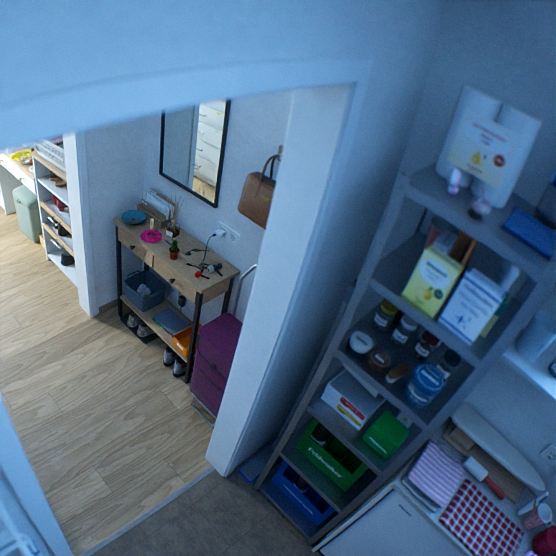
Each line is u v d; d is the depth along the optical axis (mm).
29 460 2319
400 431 1366
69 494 2187
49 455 2346
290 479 2167
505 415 1247
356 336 1322
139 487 2223
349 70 775
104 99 516
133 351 2887
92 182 2394
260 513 2108
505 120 751
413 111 1109
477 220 818
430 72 1026
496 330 982
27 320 3075
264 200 1749
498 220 830
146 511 2128
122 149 2372
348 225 1271
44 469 2285
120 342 2940
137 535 2036
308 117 969
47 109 479
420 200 898
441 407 1171
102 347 2908
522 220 838
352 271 1556
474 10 807
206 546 1992
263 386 1640
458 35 890
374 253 1077
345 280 1562
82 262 2786
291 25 625
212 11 528
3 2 375
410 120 1130
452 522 1157
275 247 1275
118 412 2555
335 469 1697
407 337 1293
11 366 2783
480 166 854
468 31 858
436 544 1222
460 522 1156
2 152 493
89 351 2882
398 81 949
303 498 1979
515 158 773
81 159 2242
